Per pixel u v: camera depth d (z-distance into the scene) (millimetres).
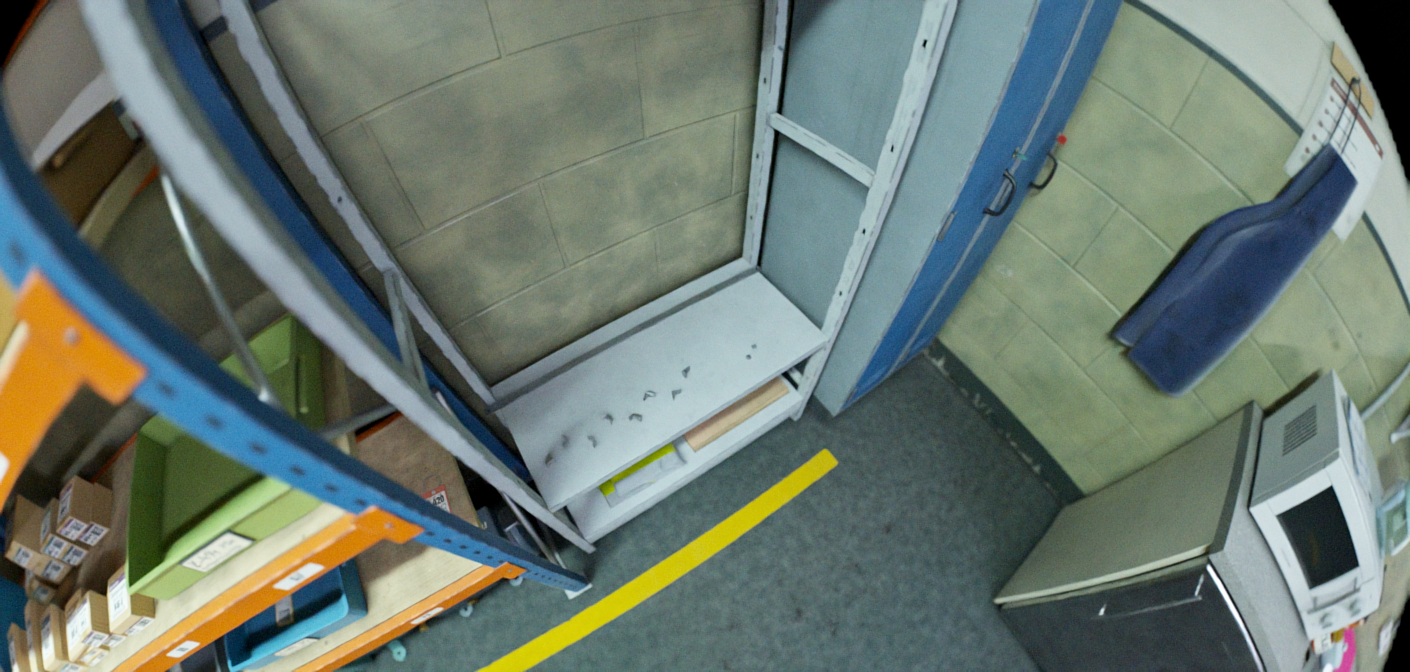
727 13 698
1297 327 419
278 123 424
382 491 417
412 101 536
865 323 1121
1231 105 383
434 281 809
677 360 1132
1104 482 1154
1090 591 800
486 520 1160
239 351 290
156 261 400
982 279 1309
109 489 428
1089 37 513
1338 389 285
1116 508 968
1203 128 479
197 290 484
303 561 404
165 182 219
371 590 742
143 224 351
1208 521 527
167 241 398
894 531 1372
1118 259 849
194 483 440
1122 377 974
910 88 571
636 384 1098
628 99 753
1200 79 422
